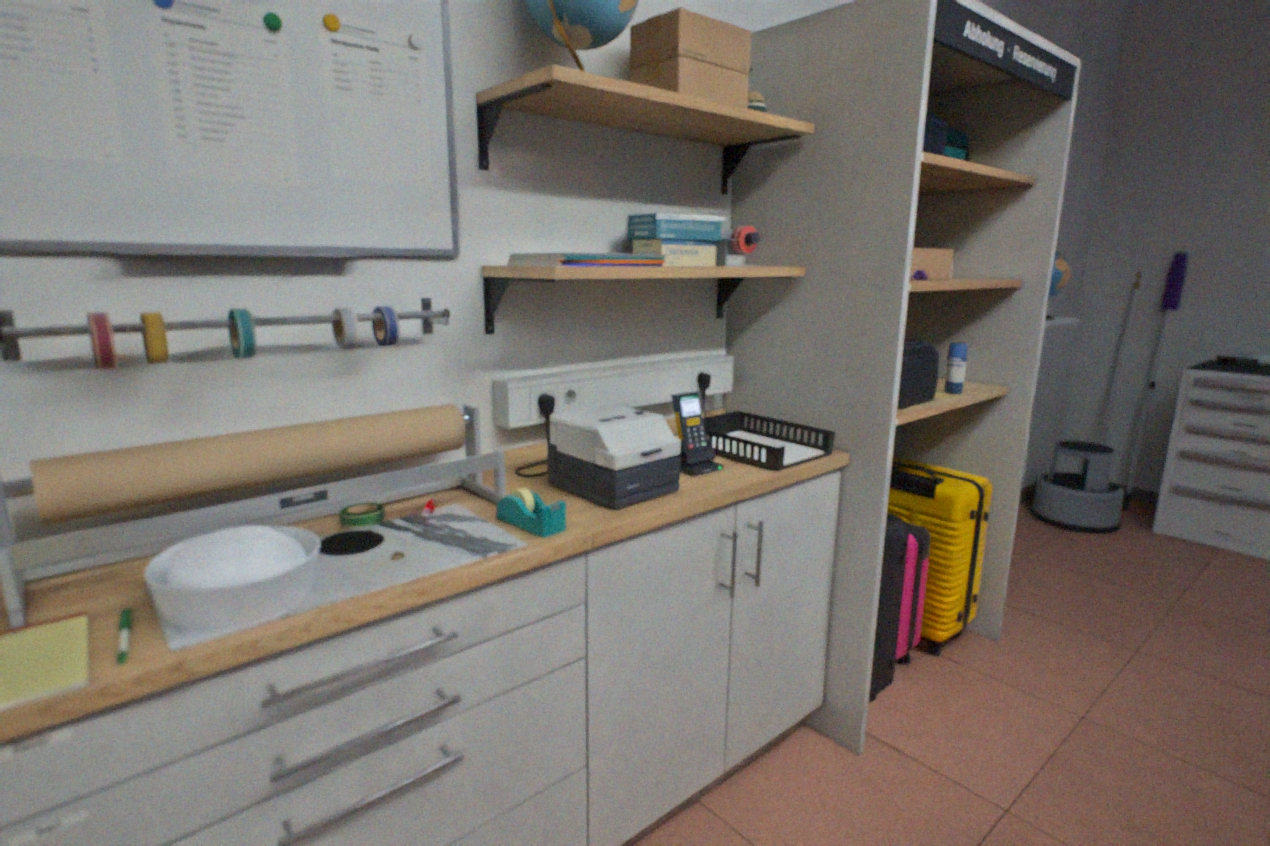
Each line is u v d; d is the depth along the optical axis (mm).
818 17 1795
